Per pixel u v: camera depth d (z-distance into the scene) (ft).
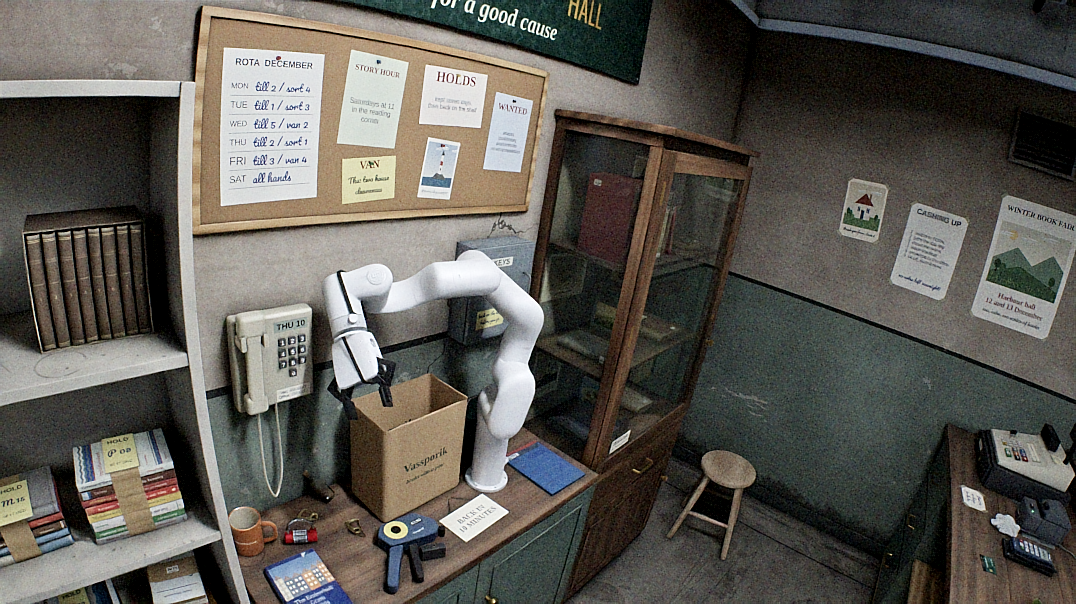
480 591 4.068
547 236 5.355
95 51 2.015
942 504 5.357
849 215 7.665
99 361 1.860
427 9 3.481
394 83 3.532
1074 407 5.388
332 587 3.162
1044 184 5.485
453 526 4.095
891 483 7.544
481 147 4.393
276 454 3.752
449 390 4.492
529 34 4.324
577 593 6.729
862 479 7.902
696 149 4.882
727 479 7.518
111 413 2.592
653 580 7.111
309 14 2.899
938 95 6.381
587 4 4.748
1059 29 4.871
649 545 7.856
